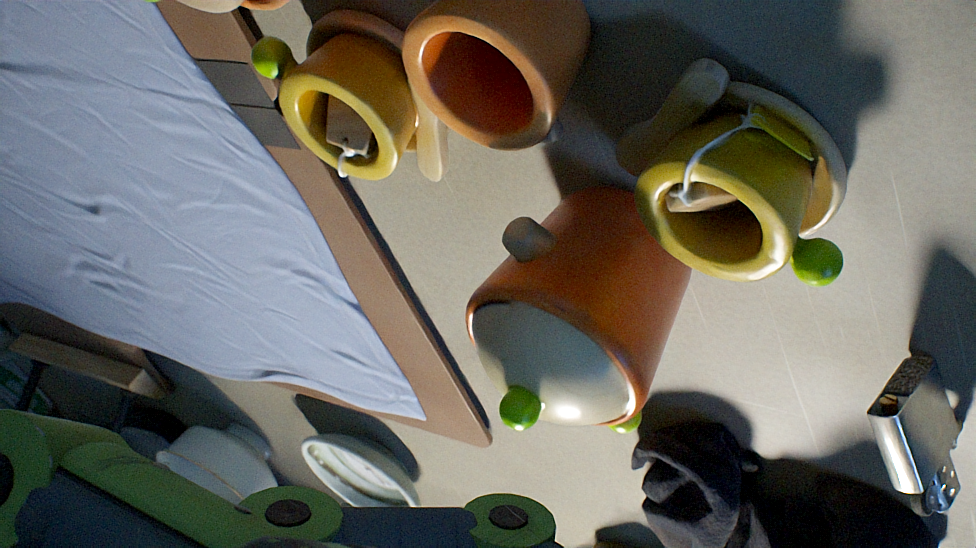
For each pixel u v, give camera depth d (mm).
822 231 409
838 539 521
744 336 479
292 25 484
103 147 647
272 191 579
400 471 775
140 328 842
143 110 589
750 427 528
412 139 480
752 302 459
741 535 556
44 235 802
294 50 497
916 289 407
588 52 404
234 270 679
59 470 138
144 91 574
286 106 457
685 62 383
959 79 335
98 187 692
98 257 780
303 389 766
